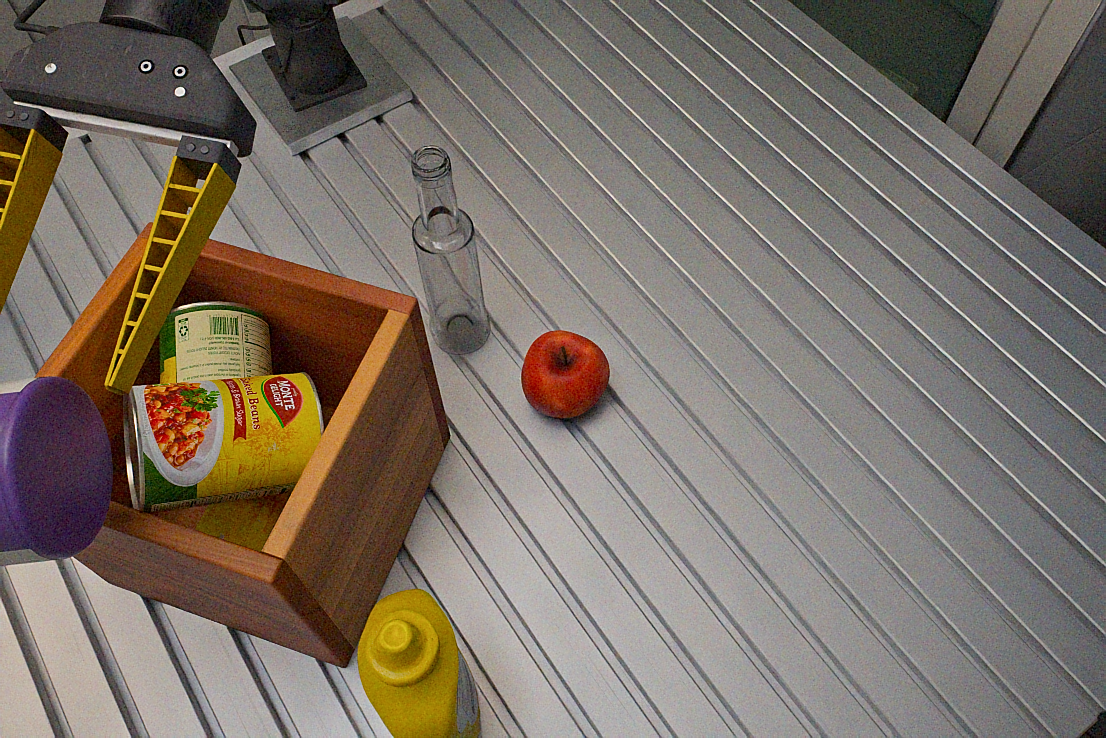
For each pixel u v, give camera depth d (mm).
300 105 939
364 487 599
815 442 763
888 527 724
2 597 702
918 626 685
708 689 674
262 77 967
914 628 684
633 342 814
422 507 736
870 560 711
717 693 663
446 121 955
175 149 937
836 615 689
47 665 675
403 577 706
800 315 828
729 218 886
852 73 987
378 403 581
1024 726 649
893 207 896
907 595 697
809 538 720
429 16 1039
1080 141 1111
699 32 1022
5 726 654
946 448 759
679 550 716
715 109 961
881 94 970
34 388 429
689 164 922
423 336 628
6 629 689
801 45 1017
